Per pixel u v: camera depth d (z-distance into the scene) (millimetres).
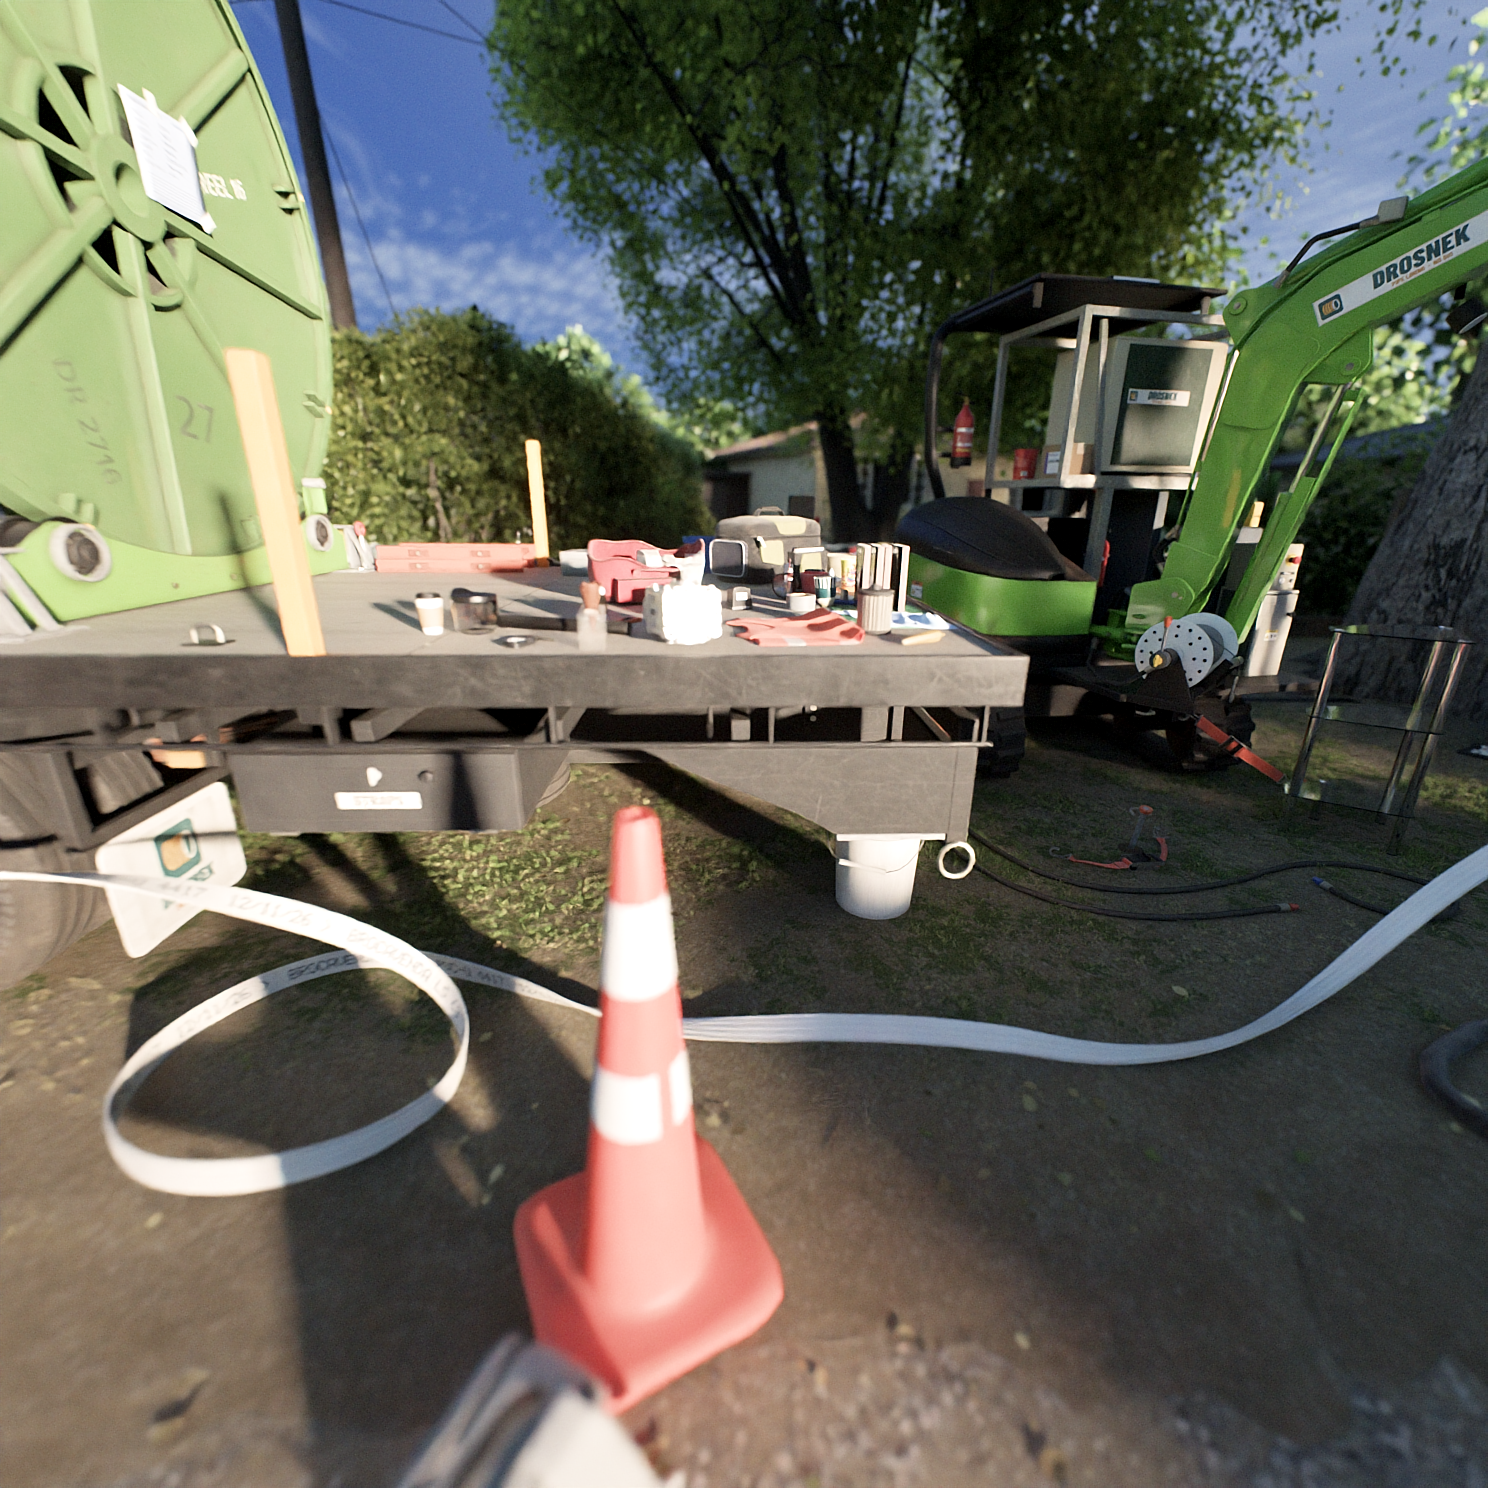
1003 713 3343
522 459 7181
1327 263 2747
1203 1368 1152
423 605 1876
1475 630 4707
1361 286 2684
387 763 1757
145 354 2360
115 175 2284
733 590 2354
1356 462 8059
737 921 2363
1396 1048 1839
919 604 2500
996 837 2975
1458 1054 1785
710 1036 1840
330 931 1829
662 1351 1130
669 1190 1154
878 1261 1310
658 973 1058
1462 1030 1836
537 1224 1325
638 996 1051
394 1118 1534
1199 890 2569
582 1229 1236
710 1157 1465
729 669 1632
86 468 2171
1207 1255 1326
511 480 7485
